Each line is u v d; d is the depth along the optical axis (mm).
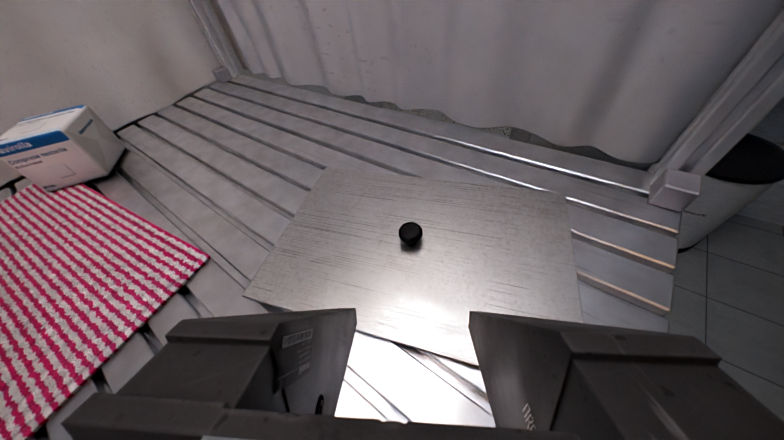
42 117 433
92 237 361
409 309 235
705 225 853
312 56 542
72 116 424
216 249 321
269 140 467
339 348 113
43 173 422
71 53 501
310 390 80
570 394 52
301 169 400
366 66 458
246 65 712
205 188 403
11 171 499
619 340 52
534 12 292
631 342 52
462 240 273
